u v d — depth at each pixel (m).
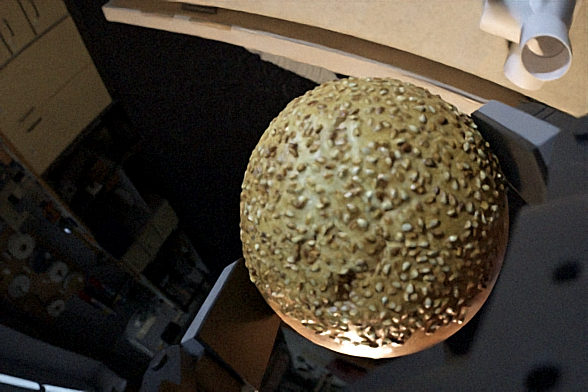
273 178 0.080
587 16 0.198
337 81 0.086
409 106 0.073
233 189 2.818
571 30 0.215
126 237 3.166
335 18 0.328
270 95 1.741
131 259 3.388
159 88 2.186
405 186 0.068
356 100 0.076
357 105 0.075
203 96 2.024
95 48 2.171
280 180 0.078
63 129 2.146
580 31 0.211
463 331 2.802
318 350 2.156
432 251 0.068
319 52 0.385
